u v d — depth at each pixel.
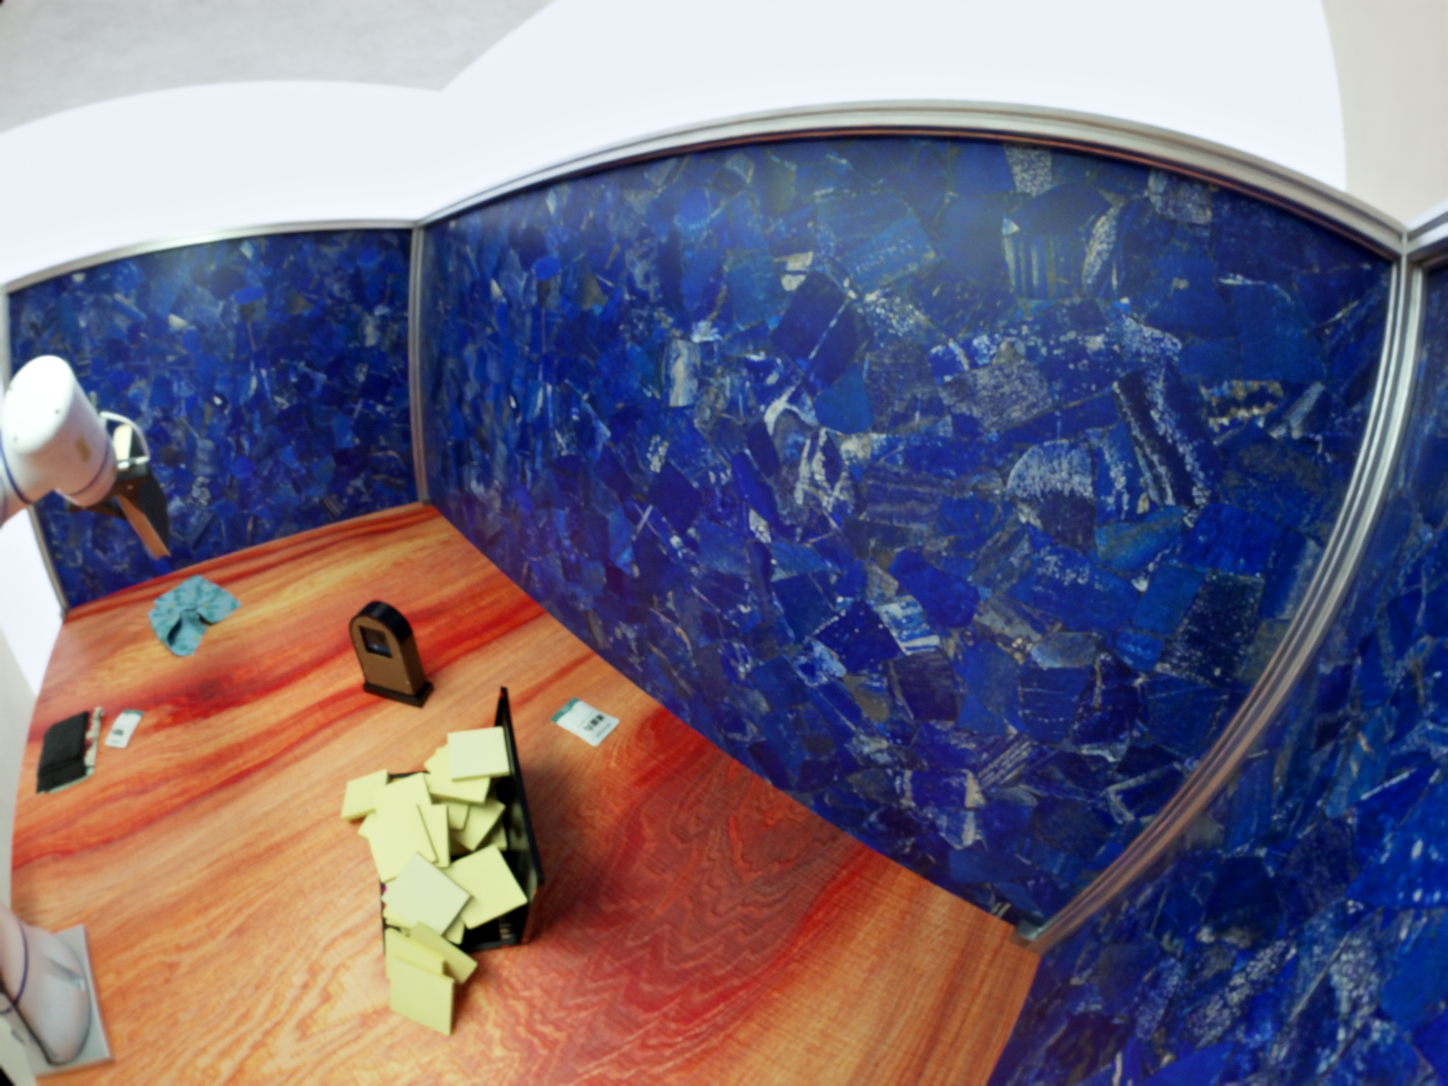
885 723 0.575
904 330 0.446
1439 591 0.100
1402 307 0.127
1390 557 0.160
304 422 1.075
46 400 0.147
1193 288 0.270
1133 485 0.349
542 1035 0.344
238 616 0.795
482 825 0.520
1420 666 0.105
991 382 0.408
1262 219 0.208
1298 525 0.253
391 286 1.131
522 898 0.441
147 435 0.692
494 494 1.097
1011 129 0.298
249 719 0.589
